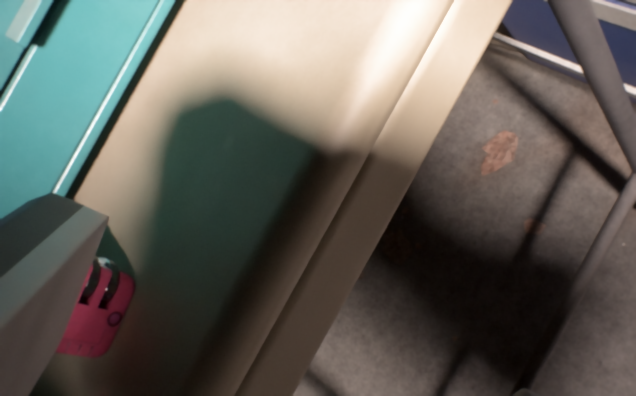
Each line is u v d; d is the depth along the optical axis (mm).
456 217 959
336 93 189
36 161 224
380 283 999
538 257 864
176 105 236
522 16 818
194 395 184
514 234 895
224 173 206
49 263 56
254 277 185
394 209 222
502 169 941
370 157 202
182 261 204
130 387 198
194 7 252
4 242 55
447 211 972
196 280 197
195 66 238
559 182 882
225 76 224
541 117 933
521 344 837
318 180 186
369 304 998
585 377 778
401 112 203
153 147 236
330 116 187
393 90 190
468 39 213
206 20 244
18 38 194
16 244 56
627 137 530
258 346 193
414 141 214
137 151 241
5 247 55
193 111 229
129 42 232
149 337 201
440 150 1018
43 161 226
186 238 207
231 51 227
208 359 185
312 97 194
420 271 964
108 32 225
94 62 225
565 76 932
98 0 218
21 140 218
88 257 71
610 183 840
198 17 248
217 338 185
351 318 1009
